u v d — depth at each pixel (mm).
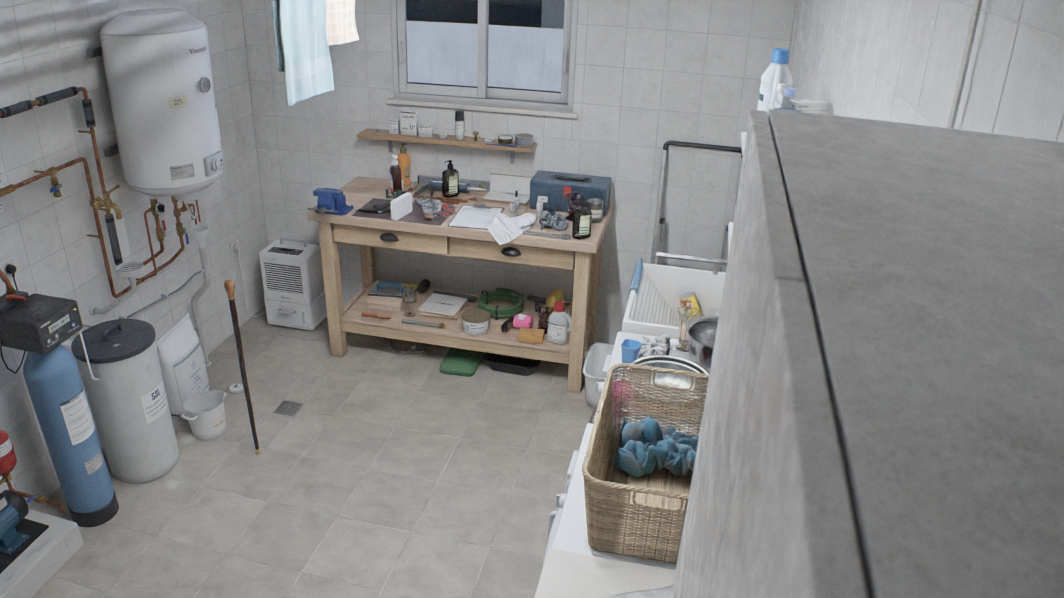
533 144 4105
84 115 3142
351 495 3315
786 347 362
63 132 3038
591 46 3862
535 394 4077
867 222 514
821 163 639
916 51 1392
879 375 337
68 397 2791
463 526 3174
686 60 3790
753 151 706
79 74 3076
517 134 4094
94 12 3100
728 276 854
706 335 2813
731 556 451
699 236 4175
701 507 778
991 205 561
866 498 263
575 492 2124
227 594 2778
